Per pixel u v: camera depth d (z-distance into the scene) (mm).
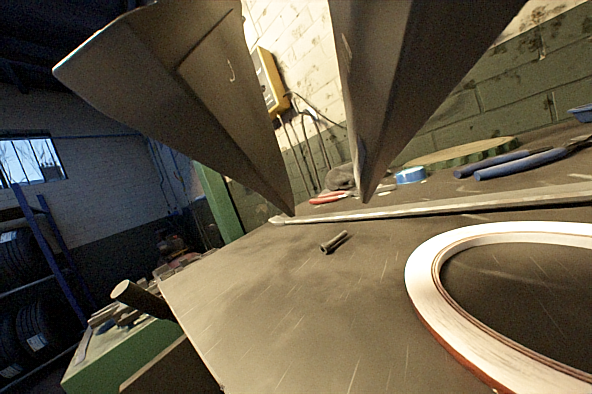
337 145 639
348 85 59
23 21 1170
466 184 182
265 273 155
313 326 81
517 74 317
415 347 56
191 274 215
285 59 652
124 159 2282
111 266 1976
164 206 2579
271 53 682
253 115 57
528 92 315
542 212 92
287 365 66
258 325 94
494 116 359
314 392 53
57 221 1700
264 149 60
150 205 2437
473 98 373
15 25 1174
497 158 193
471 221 114
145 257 2266
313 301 99
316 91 620
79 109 1982
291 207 79
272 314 99
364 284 97
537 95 308
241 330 93
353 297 91
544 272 60
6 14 1097
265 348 77
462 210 124
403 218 162
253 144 52
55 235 1635
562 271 58
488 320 54
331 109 608
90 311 1752
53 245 1645
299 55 612
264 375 64
